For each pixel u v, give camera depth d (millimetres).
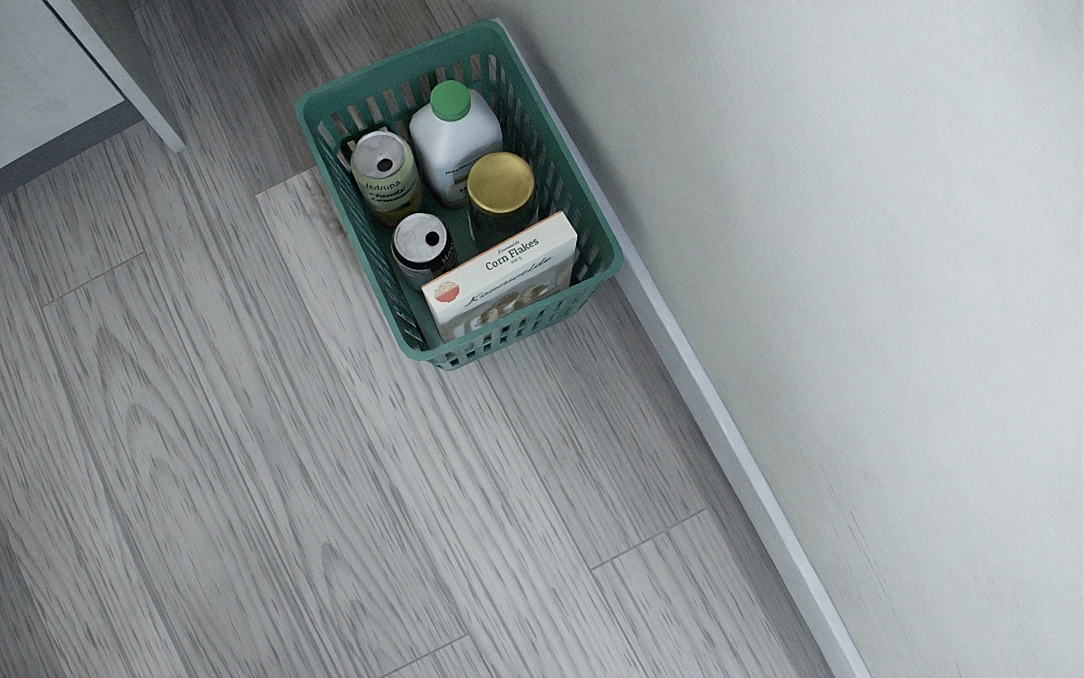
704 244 774
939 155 405
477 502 1017
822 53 454
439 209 1074
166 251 1053
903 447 595
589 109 887
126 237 1054
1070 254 351
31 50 776
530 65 1010
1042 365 406
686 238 810
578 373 1049
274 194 1072
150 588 980
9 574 972
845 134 475
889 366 560
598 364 1052
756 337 765
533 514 1017
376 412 1030
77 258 1046
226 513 1000
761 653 1000
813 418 729
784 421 800
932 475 572
